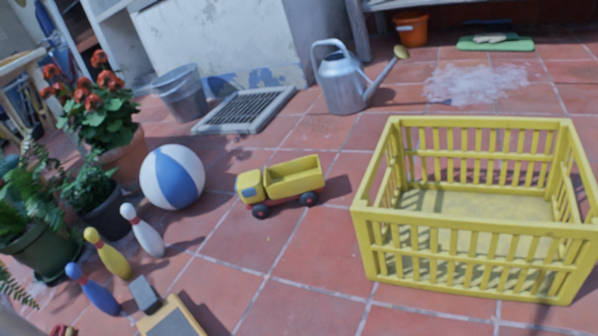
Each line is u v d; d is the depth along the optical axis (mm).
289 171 917
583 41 1213
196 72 1626
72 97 1058
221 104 1660
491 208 674
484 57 1337
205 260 827
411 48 1658
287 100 1511
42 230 833
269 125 1366
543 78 1054
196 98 1654
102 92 1008
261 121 1348
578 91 919
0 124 2564
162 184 916
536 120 550
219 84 1815
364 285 638
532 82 1056
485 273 479
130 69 2640
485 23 1572
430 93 1201
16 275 1006
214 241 878
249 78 1693
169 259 867
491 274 548
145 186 935
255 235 853
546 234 374
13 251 775
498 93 1061
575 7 1375
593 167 652
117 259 796
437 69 1358
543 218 597
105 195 965
